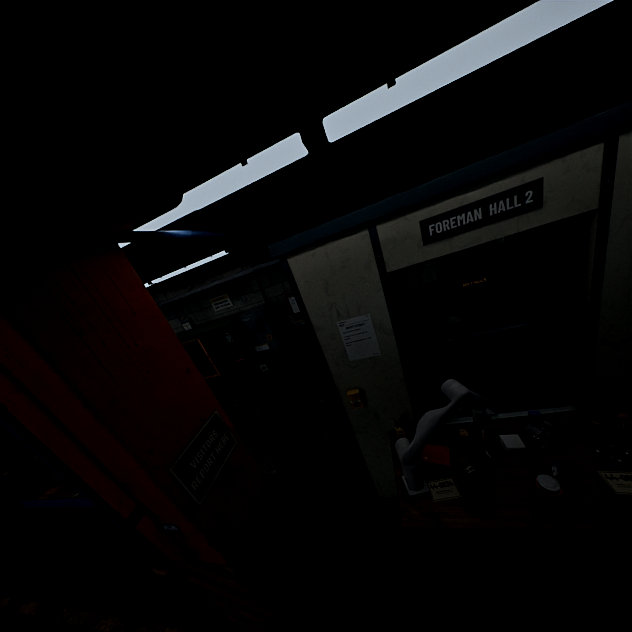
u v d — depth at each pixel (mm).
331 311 1354
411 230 1106
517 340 3056
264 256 3696
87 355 677
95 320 718
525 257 3095
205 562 989
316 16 347
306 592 1396
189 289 4192
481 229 1056
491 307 3173
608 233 985
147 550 852
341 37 400
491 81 1158
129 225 914
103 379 700
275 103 505
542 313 2714
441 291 3463
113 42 398
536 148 890
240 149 786
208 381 4065
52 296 637
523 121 2441
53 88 435
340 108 708
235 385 3995
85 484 738
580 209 967
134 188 635
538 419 1242
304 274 1287
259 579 1078
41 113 473
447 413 1052
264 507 1232
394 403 1561
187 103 418
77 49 391
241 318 3713
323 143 806
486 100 1400
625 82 2133
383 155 1829
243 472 1151
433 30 625
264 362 3671
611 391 1273
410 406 1549
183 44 428
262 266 3448
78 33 380
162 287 4184
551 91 1723
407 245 1137
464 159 2774
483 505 1068
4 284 559
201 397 1024
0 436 4602
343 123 725
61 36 376
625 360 1192
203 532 881
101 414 674
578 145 888
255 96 462
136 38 405
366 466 1871
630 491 987
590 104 2372
